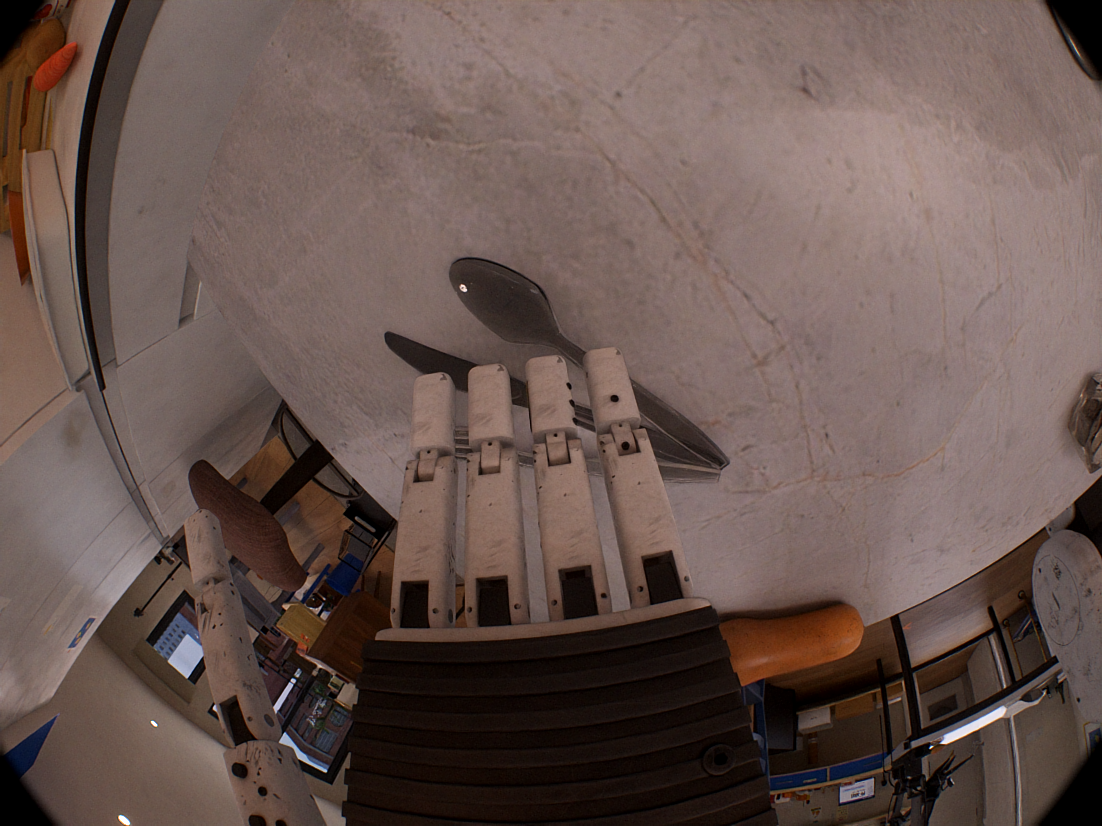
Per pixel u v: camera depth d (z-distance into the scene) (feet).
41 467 0.594
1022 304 0.250
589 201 0.433
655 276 0.464
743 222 0.393
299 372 0.749
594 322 0.522
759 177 0.356
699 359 0.507
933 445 0.439
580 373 0.570
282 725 9.050
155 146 0.484
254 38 0.462
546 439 0.372
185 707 6.308
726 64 0.287
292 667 14.160
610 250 0.462
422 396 0.401
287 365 0.750
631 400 0.380
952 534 0.505
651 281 0.469
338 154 0.461
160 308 1.053
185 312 1.318
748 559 0.692
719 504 0.634
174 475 2.448
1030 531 0.399
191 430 2.258
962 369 0.358
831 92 0.257
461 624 7.836
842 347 0.428
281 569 2.863
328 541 7.547
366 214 0.512
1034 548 2.563
